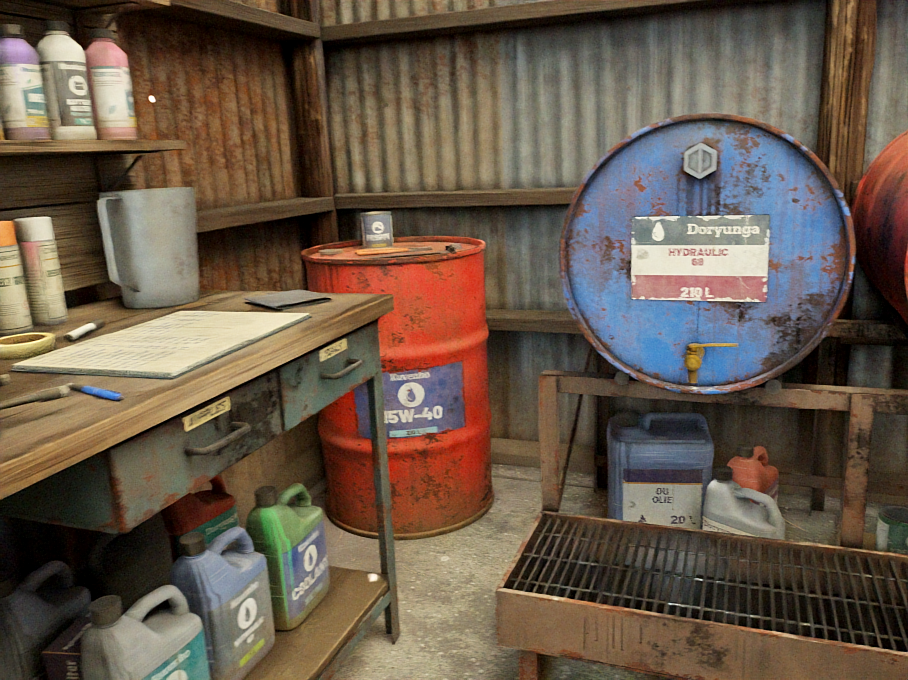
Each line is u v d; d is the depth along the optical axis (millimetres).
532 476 2807
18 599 1331
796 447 2688
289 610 1651
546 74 2675
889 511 2139
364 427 2322
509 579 1642
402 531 2384
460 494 2423
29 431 924
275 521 1608
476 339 2381
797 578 1730
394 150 2940
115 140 1576
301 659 1570
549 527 1888
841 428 2518
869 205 1969
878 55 2322
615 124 2641
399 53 2830
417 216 2976
